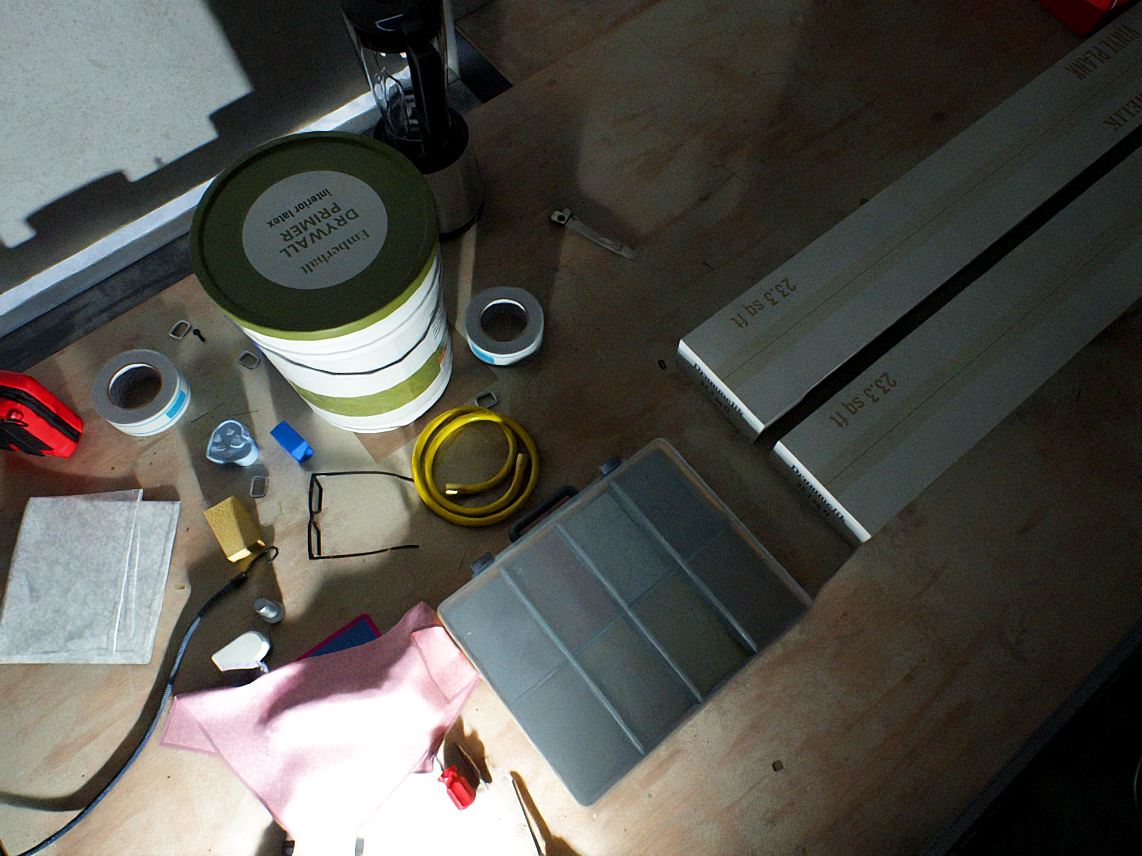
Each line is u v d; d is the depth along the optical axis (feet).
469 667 3.715
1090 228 4.485
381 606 3.849
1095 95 4.867
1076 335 4.218
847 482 3.874
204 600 3.842
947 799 3.579
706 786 3.576
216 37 4.582
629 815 3.525
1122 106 4.838
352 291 3.145
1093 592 3.953
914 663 3.802
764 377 4.083
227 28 4.585
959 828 2.646
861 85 5.199
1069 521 4.091
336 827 3.476
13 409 3.596
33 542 3.902
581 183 4.846
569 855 3.459
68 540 3.910
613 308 4.515
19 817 3.471
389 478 4.098
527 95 5.105
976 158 4.660
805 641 3.830
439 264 3.456
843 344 4.166
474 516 4.002
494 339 4.242
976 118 5.112
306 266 3.183
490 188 4.818
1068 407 4.339
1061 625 3.887
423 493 4.008
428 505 4.004
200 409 4.222
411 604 3.856
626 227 4.730
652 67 5.219
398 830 3.483
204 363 4.327
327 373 3.427
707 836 3.499
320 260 3.196
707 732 3.663
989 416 4.026
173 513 3.988
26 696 3.659
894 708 3.722
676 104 5.102
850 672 3.780
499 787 3.556
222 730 3.614
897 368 4.119
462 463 4.138
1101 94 4.871
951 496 4.128
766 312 4.231
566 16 5.378
